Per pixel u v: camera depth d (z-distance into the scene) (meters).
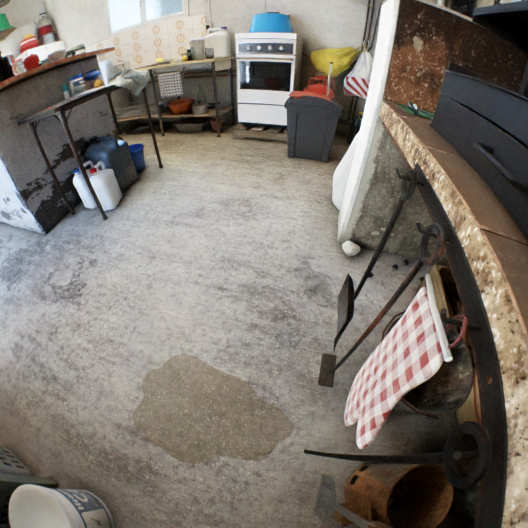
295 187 1.513
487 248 0.176
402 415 0.634
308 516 0.452
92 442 0.552
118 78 1.030
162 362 0.763
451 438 0.125
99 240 1.177
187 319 0.881
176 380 0.724
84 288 0.960
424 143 0.353
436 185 0.292
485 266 0.175
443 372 0.587
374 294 0.962
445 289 0.925
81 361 0.735
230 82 2.089
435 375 0.616
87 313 0.875
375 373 0.310
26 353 0.717
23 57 1.409
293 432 0.624
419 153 0.357
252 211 1.330
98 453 0.532
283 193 1.461
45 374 0.676
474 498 0.278
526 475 0.056
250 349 0.808
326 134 1.609
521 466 0.065
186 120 2.274
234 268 1.052
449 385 0.537
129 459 0.538
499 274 0.154
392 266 1.068
